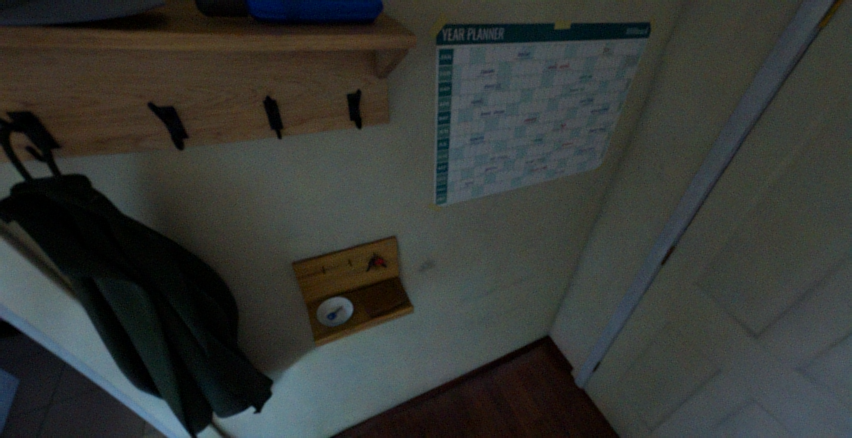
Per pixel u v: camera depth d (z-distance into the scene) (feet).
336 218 2.942
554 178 4.011
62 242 1.750
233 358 2.774
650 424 5.175
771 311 3.388
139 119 1.902
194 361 2.507
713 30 3.201
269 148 2.347
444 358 5.457
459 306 4.730
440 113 2.801
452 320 4.867
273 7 1.561
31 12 1.183
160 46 1.360
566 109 3.434
